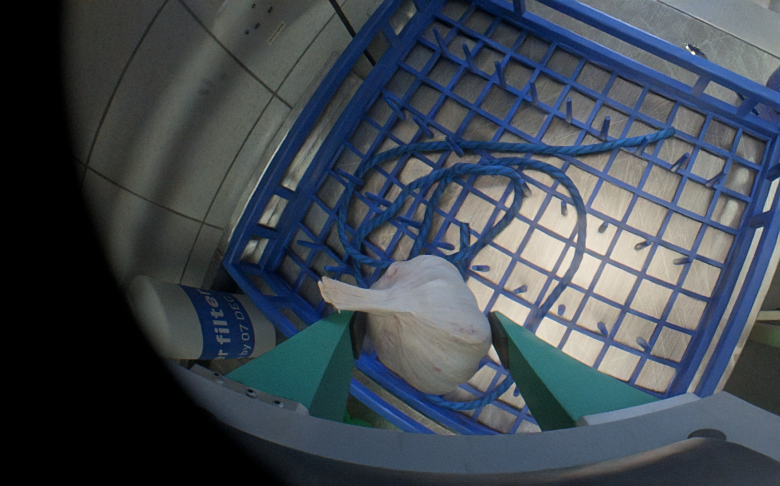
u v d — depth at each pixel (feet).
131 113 0.528
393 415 0.733
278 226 1.137
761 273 1.145
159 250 0.597
